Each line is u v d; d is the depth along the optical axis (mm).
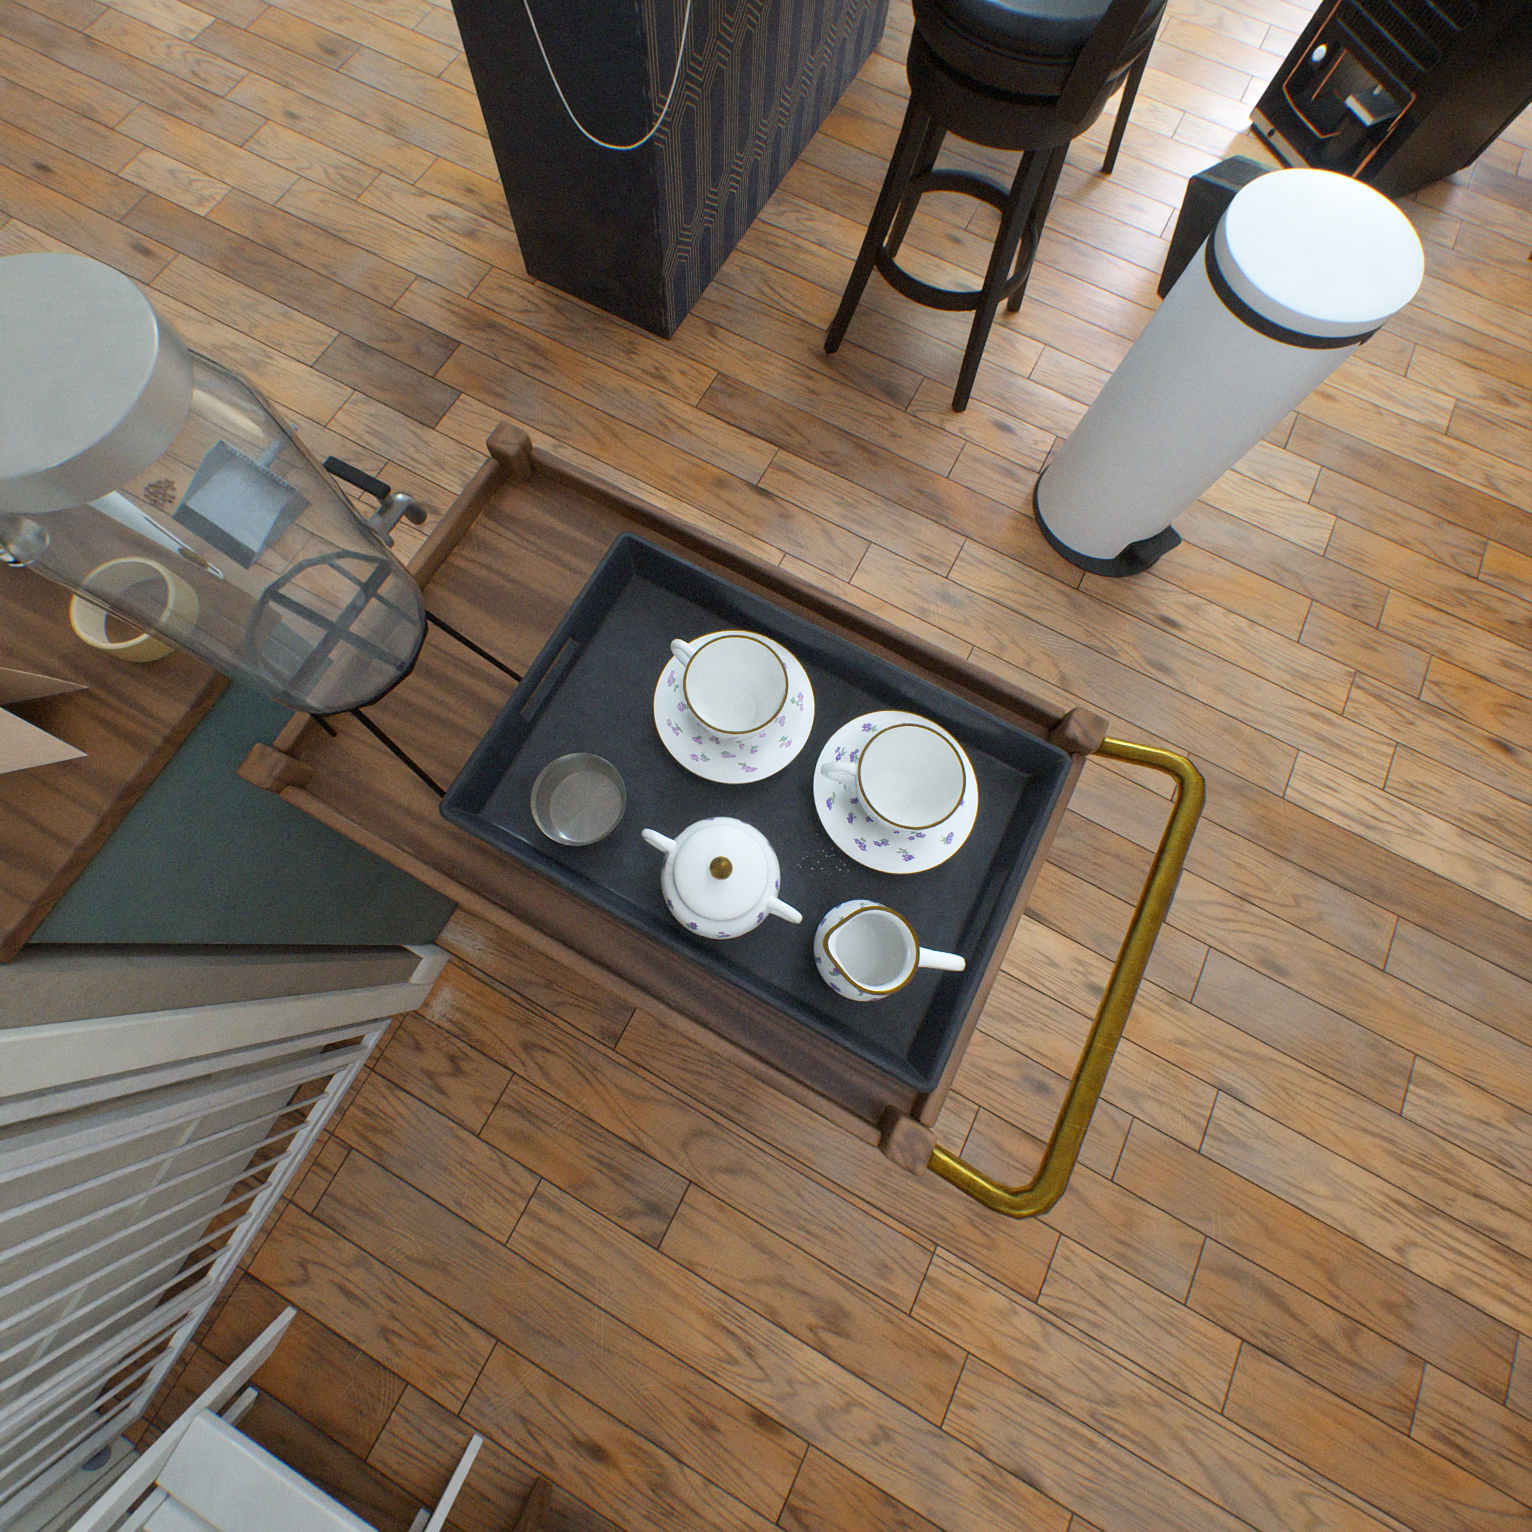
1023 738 540
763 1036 529
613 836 558
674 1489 1056
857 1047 477
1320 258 926
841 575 1468
